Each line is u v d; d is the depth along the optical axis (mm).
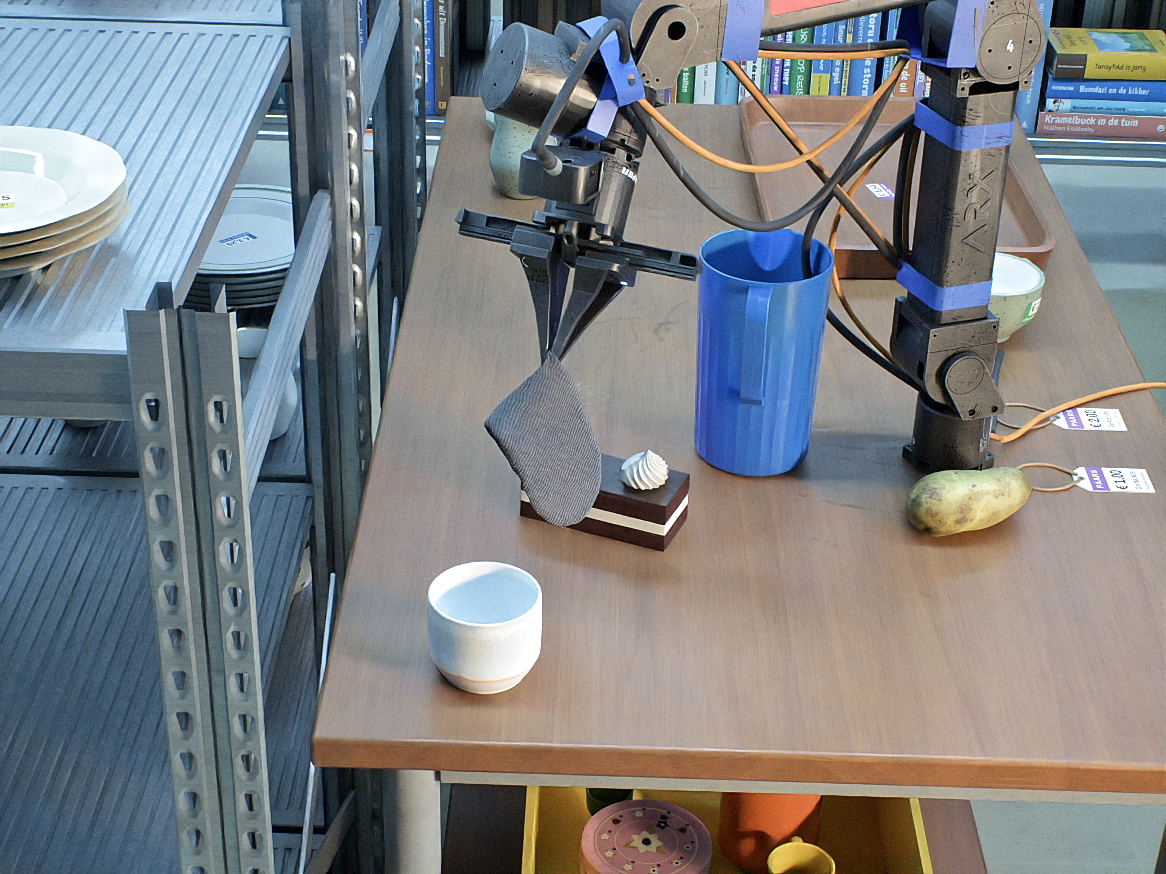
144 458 1162
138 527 1795
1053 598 1432
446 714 1297
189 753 1287
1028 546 1492
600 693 1321
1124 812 2364
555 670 1342
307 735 2236
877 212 2023
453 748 1272
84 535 1785
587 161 1253
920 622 1402
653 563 1459
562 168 1239
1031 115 3454
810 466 1587
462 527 1495
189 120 1458
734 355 1513
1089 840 2319
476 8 3735
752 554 1473
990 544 1493
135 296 1196
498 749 1272
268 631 1660
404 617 1391
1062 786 1278
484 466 1575
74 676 1603
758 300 1456
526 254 1315
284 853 2063
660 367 1730
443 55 3415
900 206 1498
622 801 1859
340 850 2108
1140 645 1384
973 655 1369
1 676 1598
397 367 1717
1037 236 1941
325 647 1833
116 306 1188
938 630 1394
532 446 1325
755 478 1569
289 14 1647
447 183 2079
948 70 1415
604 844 1806
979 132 1418
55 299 1189
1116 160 3464
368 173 4036
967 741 1286
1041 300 1867
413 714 1296
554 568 1450
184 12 1672
